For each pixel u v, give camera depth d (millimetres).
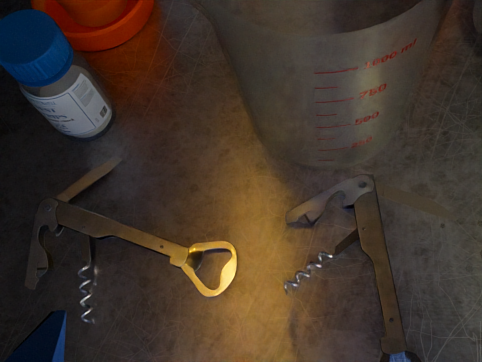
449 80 365
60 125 360
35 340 177
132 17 399
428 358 303
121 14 420
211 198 355
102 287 343
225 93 384
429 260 323
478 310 309
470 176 338
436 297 315
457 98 359
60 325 190
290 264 332
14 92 407
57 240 359
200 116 380
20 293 348
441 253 323
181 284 336
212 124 376
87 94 345
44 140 389
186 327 326
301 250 335
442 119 355
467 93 360
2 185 379
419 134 353
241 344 318
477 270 317
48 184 375
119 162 375
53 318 196
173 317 330
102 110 365
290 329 318
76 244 356
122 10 418
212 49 400
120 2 412
